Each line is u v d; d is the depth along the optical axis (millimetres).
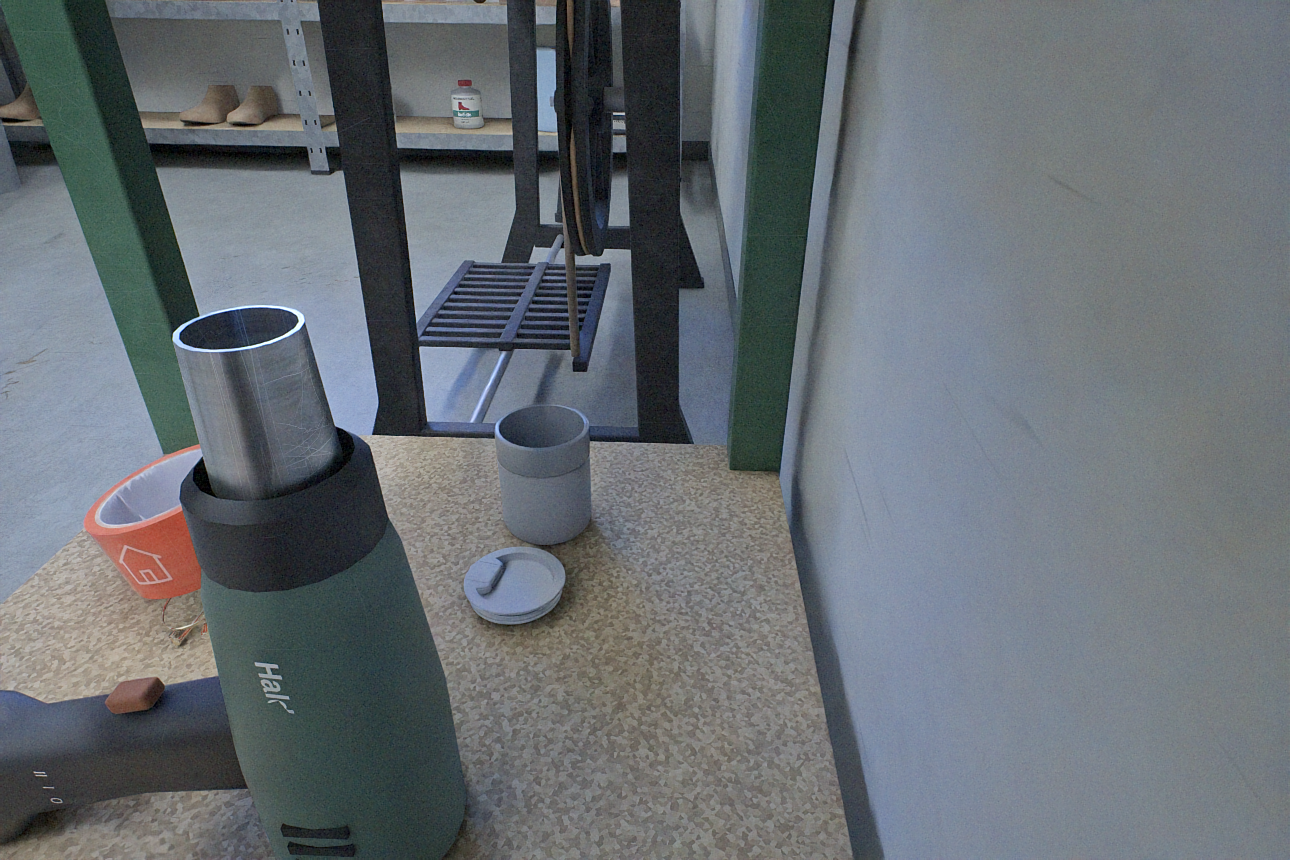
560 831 346
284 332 243
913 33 348
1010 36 246
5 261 1561
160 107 2477
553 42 2343
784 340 545
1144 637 169
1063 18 212
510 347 983
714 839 344
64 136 492
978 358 264
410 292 723
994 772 243
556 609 467
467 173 2299
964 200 281
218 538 230
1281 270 134
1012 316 239
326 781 272
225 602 243
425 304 1385
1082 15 202
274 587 238
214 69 2414
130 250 529
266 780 274
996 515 246
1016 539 232
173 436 604
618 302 1405
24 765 309
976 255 268
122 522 480
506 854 337
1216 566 147
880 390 386
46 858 333
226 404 218
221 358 212
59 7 455
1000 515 243
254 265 1558
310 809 277
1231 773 142
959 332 282
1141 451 172
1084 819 191
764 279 523
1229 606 144
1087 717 191
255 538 229
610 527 538
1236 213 145
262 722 260
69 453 946
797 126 474
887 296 378
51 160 2388
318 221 1838
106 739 304
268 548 231
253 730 264
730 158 1498
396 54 2375
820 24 445
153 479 500
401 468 599
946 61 304
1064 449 205
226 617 245
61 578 486
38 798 318
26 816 327
